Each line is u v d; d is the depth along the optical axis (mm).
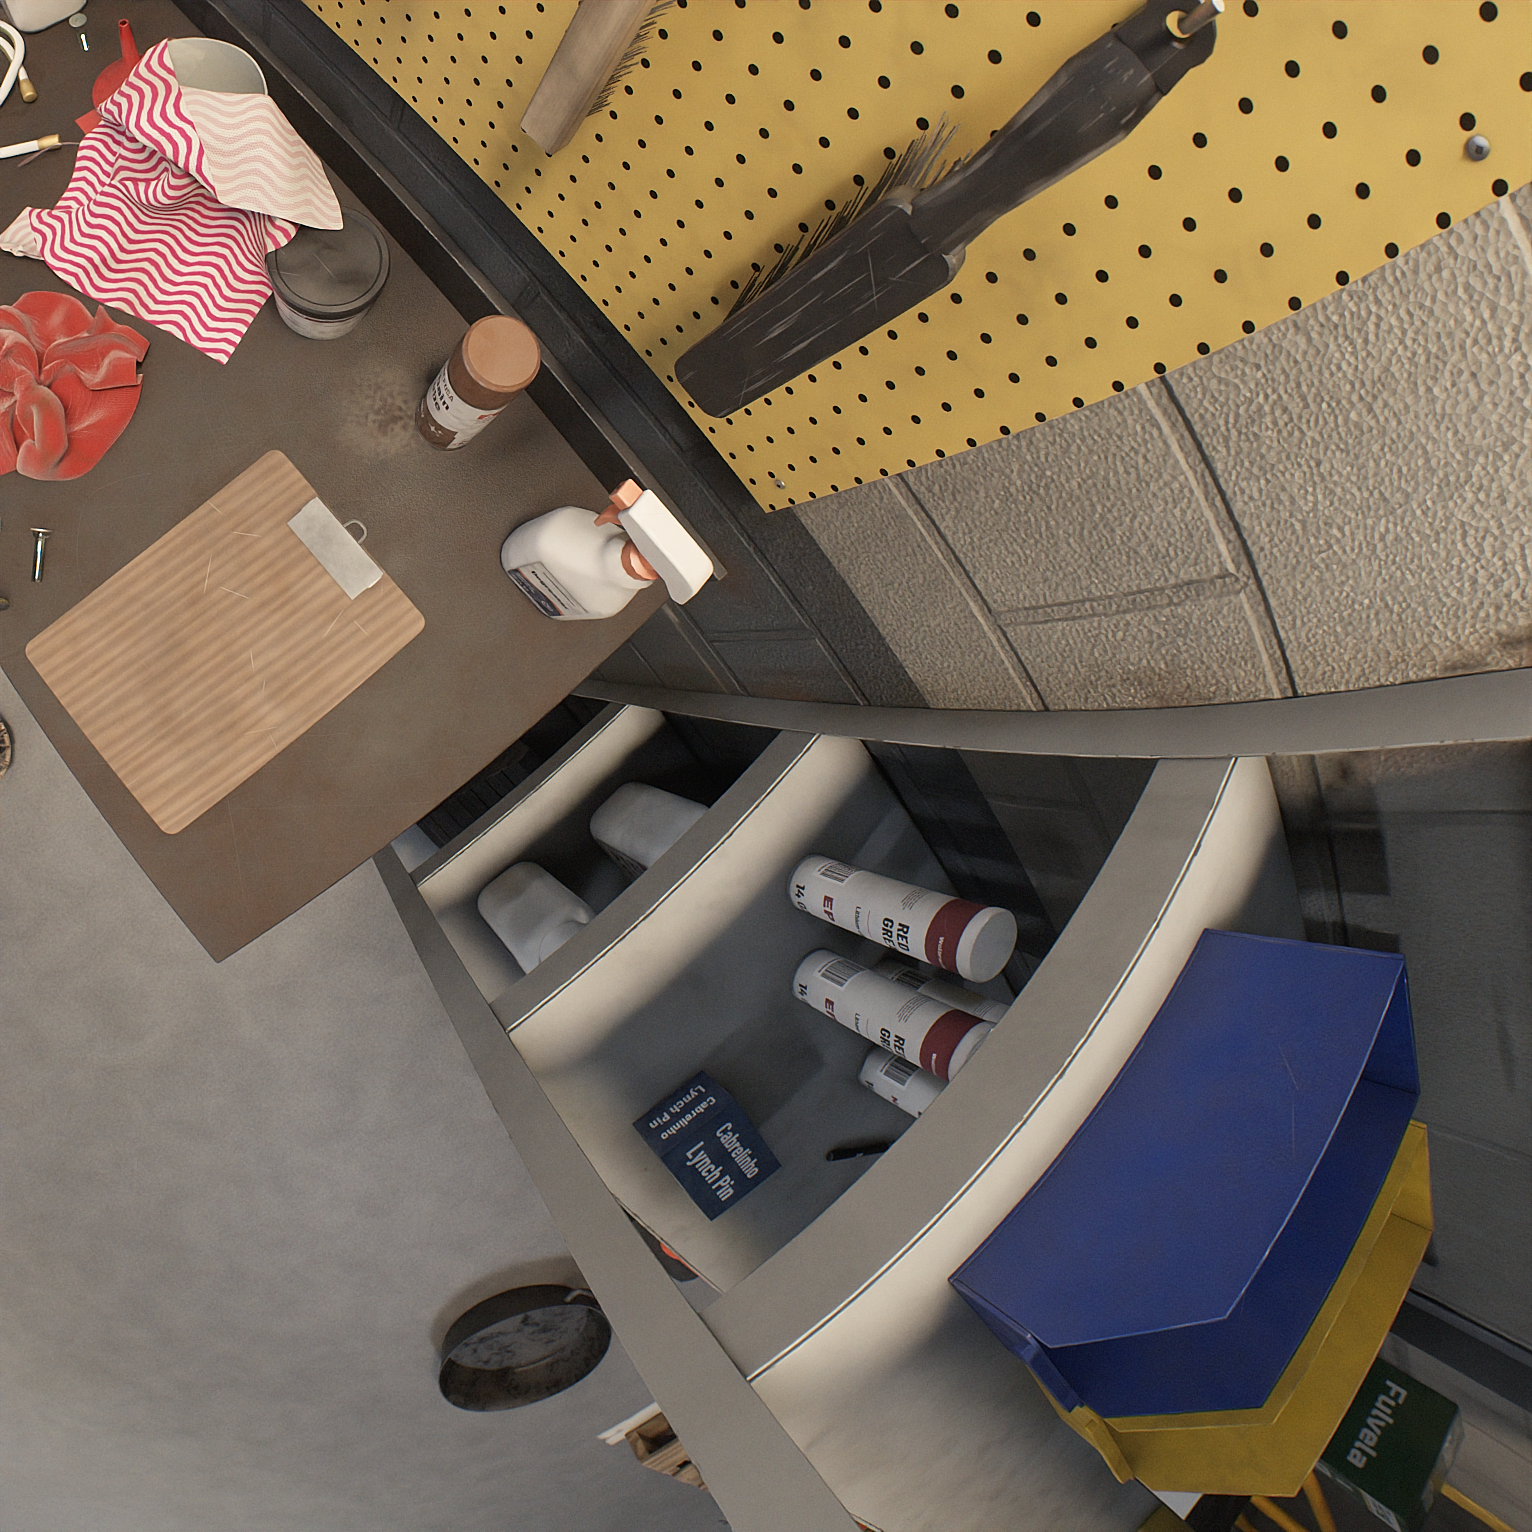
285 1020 1301
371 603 728
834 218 323
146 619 722
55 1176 1160
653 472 694
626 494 496
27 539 747
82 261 801
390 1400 906
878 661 523
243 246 815
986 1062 196
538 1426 828
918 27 250
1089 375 249
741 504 595
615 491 503
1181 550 239
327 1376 948
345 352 809
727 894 548
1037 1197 125
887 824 558
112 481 766
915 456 375
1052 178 173
